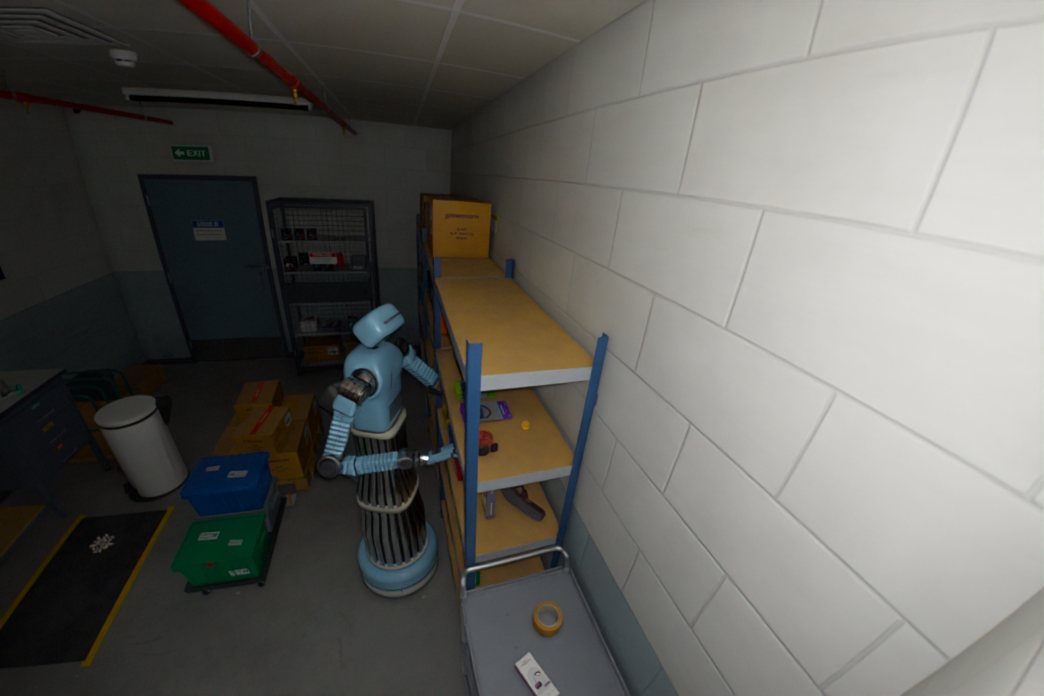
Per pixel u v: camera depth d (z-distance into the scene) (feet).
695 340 2.416
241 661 5.017
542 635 3.777
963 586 1.104
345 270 12.064
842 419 1.545
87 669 4.360
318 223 12.213
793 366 1.767
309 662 5.208
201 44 4.060
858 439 1.480
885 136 1.287
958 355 1.136
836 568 1.563
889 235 1.320
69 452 6.665
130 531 6.521
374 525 5.719
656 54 2.507
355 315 14.132
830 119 1.479
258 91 7.064
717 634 2.282
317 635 5.594
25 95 4.895
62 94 6.819
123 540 6.318
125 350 10.917
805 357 1.704
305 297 11.631
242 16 3.251
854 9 1.306
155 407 7.117
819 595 1.636
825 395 1.617
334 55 4.568
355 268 12.170
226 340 12.745
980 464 1.078
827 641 1.584
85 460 7.794
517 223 5.888
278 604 5.926
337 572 6.666
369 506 5.556
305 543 7.103
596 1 2.664
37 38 3.260
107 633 4.866
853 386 1.495
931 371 1.217
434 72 5.216
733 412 2.145
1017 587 0.960
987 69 0.963
